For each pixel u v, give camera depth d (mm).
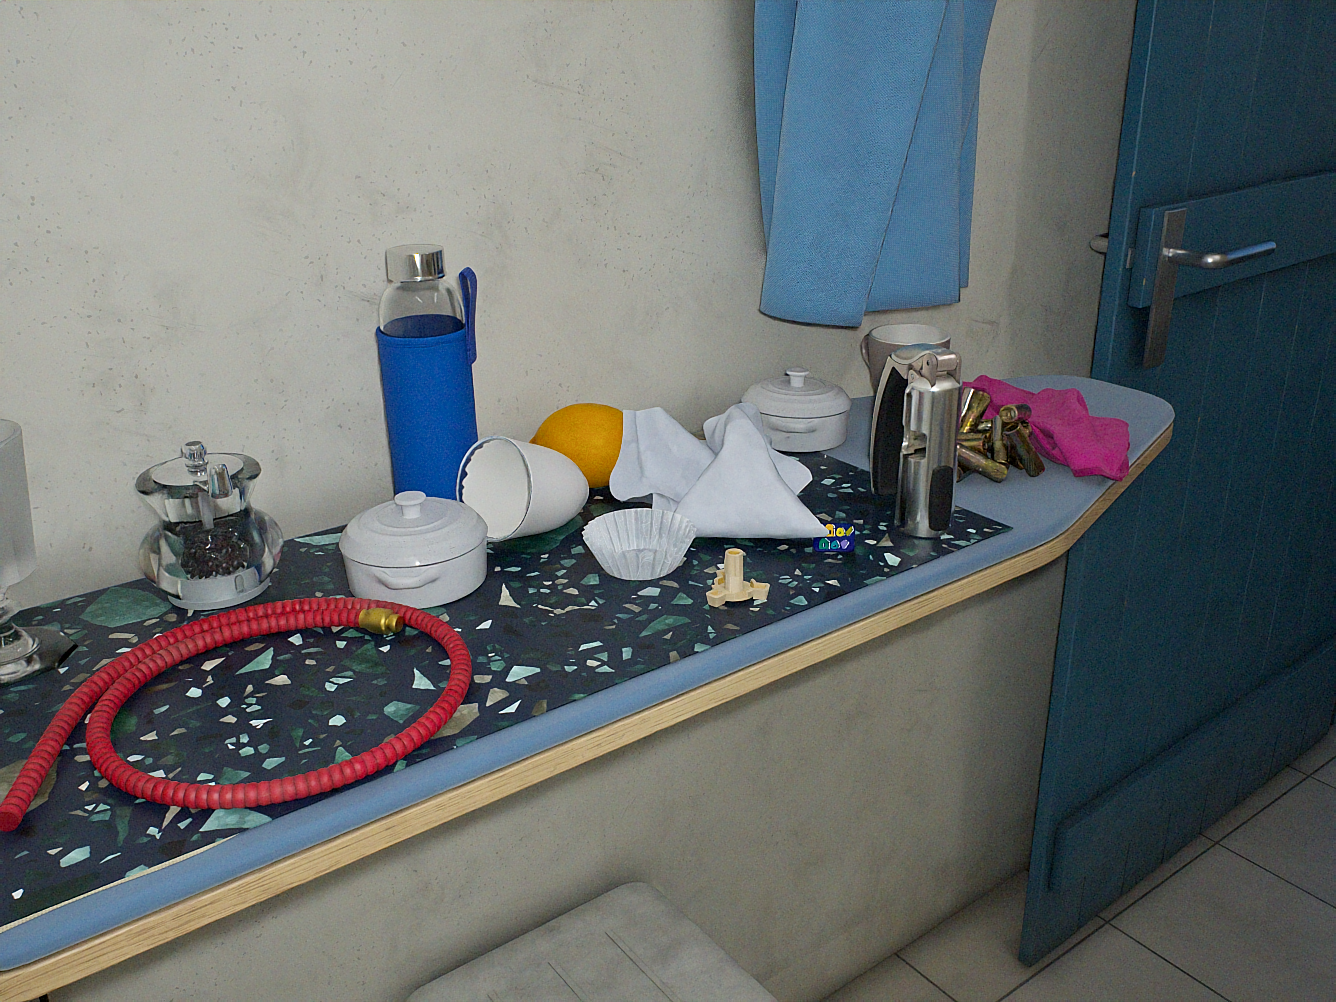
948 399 868
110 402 848
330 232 907
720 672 749
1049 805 1581
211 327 875
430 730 662
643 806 1311
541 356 1055
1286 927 1766
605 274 1069
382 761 635
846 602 818
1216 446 1575
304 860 603
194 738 673
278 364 914
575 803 1247
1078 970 1694
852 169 1054
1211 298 1449
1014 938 1754
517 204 995
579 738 695
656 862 1353
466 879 1188
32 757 636
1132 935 1756
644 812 1315
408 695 712
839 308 1088
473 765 653
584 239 1045
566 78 987
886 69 1037
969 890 1805
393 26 889
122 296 832
